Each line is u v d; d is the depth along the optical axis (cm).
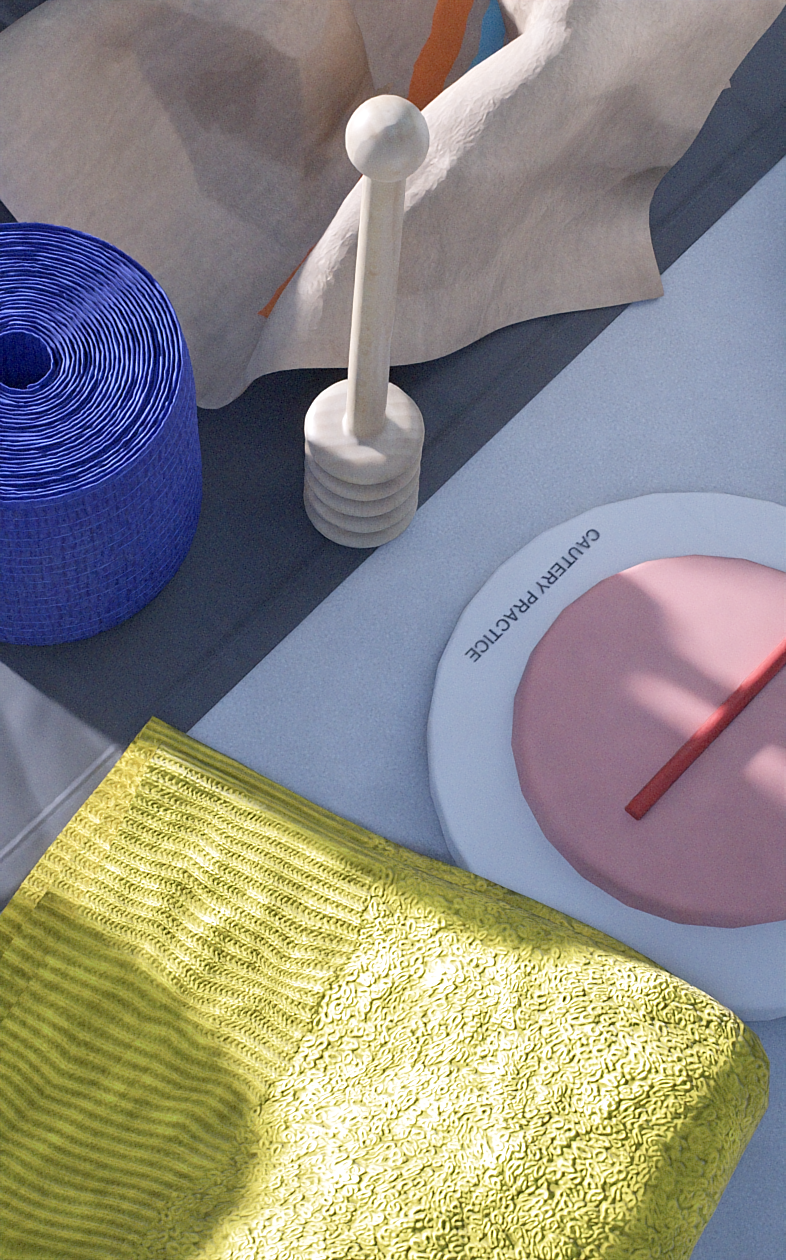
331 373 52.9
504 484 52.0
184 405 47.1
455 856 48.4
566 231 53.3
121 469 46.0
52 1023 45.7
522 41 50.3
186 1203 43.5
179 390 46.8
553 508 51.9
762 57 56.4
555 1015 44.8
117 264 47.8
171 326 47.3
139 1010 45.8
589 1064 44.1
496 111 49.7
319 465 49.6
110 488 46.1
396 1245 42.2
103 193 52.0
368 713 49.9
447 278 50.8
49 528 46.3
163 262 52.6
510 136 49.8
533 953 45.7
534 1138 43.3
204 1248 42.6
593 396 52.9
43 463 46.0
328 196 54.3
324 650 50.4
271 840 47.2
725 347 53.5
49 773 49.1
